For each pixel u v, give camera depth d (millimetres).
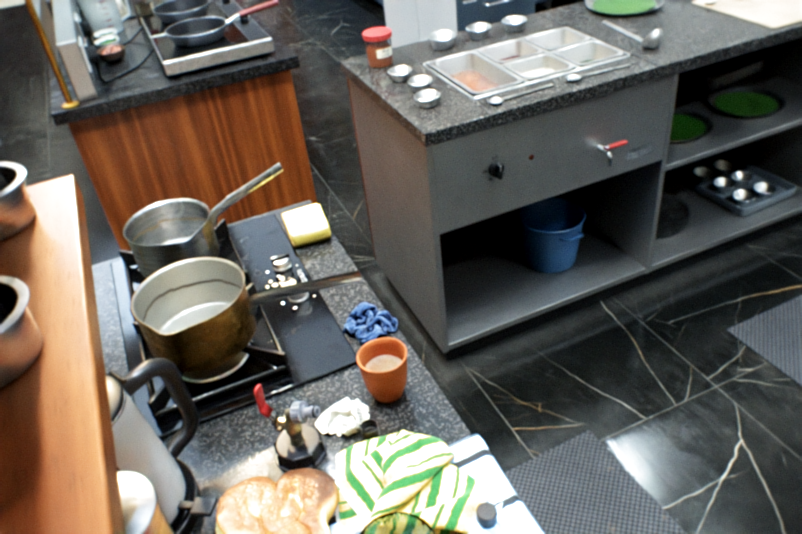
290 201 2661
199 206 1318
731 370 2230
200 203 1312
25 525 382
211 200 2521
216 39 2331
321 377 1098
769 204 2744
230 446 1005
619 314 2492
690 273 2642
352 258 2922
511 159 1974
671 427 2070
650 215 2387
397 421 1015
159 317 1146
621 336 2400
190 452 1003
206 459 990
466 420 2161
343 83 4531
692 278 2617
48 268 588
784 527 1783
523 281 2510
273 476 956
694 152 2339
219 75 2271
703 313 2457
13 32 6250
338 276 1039
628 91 2026
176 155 2380
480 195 1995
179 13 2509
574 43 2188
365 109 2213
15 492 401
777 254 2688
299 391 1082
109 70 2401
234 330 1062
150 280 1112
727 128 2456
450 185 1930
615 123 2070
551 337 2428
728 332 2369
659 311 2486
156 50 2339
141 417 838
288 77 2403
